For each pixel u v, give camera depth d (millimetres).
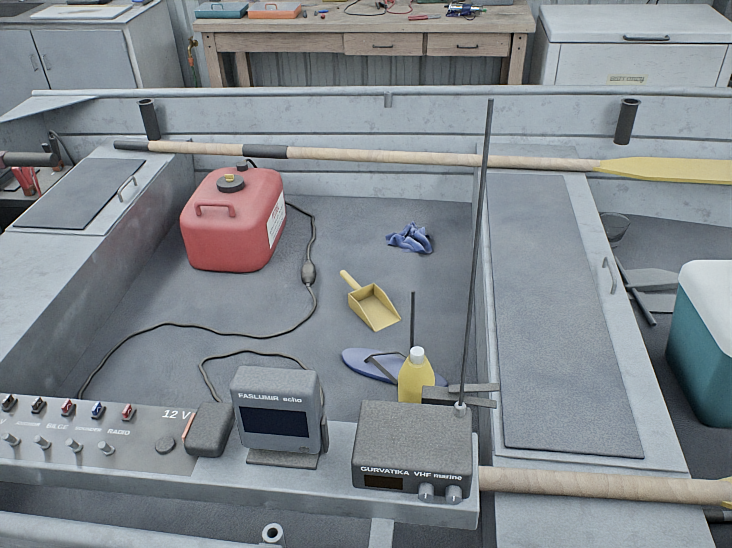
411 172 2097
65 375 1474
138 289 1750
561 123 1956
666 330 1540
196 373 1472
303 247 1896
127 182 1778
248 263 1762
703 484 928
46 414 918
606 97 1908
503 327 1259
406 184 2111
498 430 1059
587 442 1022
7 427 900
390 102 1995
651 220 1956
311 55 3923
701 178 1721
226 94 2062
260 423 786
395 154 1889
